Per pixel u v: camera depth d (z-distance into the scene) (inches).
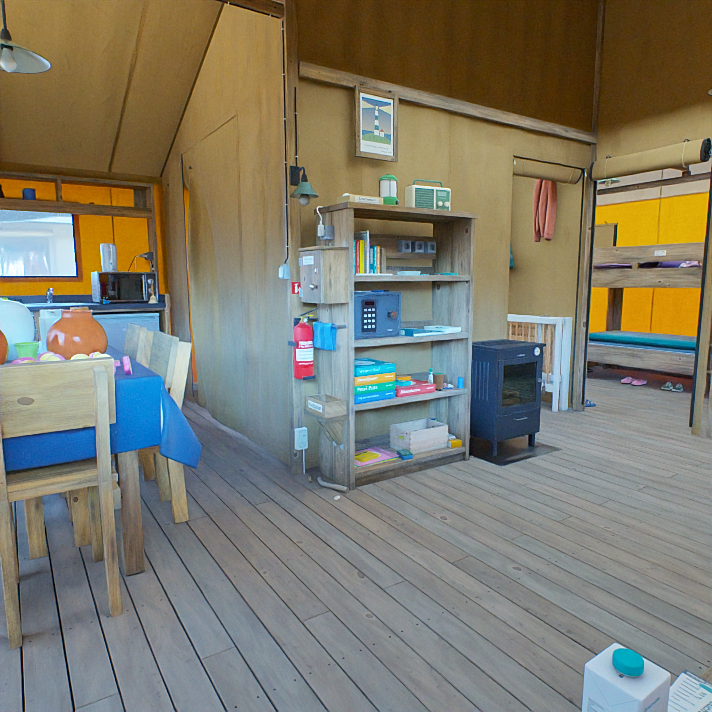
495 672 59.61
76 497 87.27
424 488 112.68
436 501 106.00
